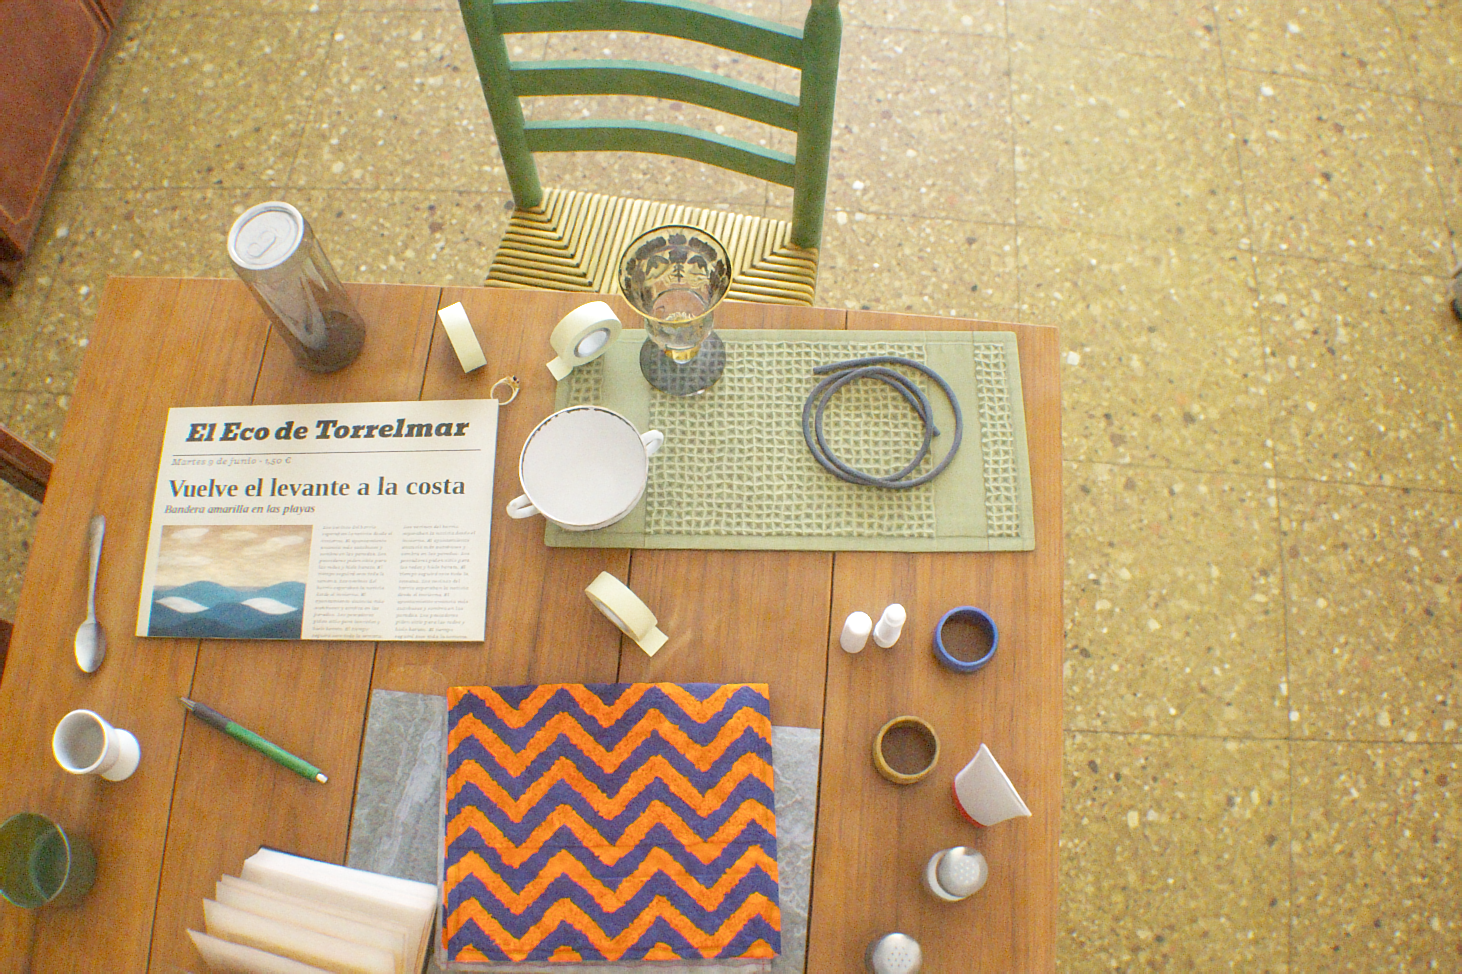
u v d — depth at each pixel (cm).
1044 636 92.2
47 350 188.3
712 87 119.5
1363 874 155.0
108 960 84.5
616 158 197.6
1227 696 164.7
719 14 109.3
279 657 92.8
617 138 130.8
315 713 91.2
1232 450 177.6
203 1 214.3
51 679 92.3
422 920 82.5
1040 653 91.7
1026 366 100.1
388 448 98.0
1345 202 193.2
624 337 101.3
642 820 86.2
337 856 87.4
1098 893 155.9
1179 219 192.0
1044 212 192.6
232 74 207.2
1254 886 155.3
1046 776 88.5
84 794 89.0
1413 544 171.7
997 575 93.9
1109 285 187.7
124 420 100.3
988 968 83.7
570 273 139.2
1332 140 197.9
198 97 205.7
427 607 93.3
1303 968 150.9
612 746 88.1
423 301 103.4
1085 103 200.4
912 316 101.9
